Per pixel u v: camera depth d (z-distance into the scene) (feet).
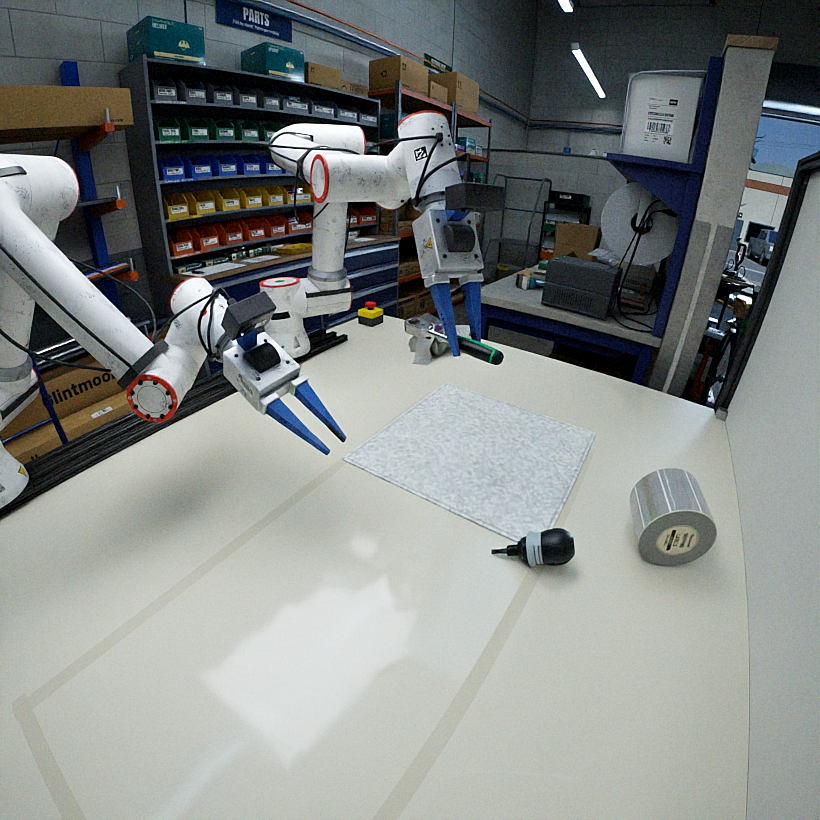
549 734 1.194
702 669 1.332
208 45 5.672
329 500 2.270
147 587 1.672
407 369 3.775
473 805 1.005
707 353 8.395
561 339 4.800
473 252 1.827
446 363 3.915
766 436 2.075
